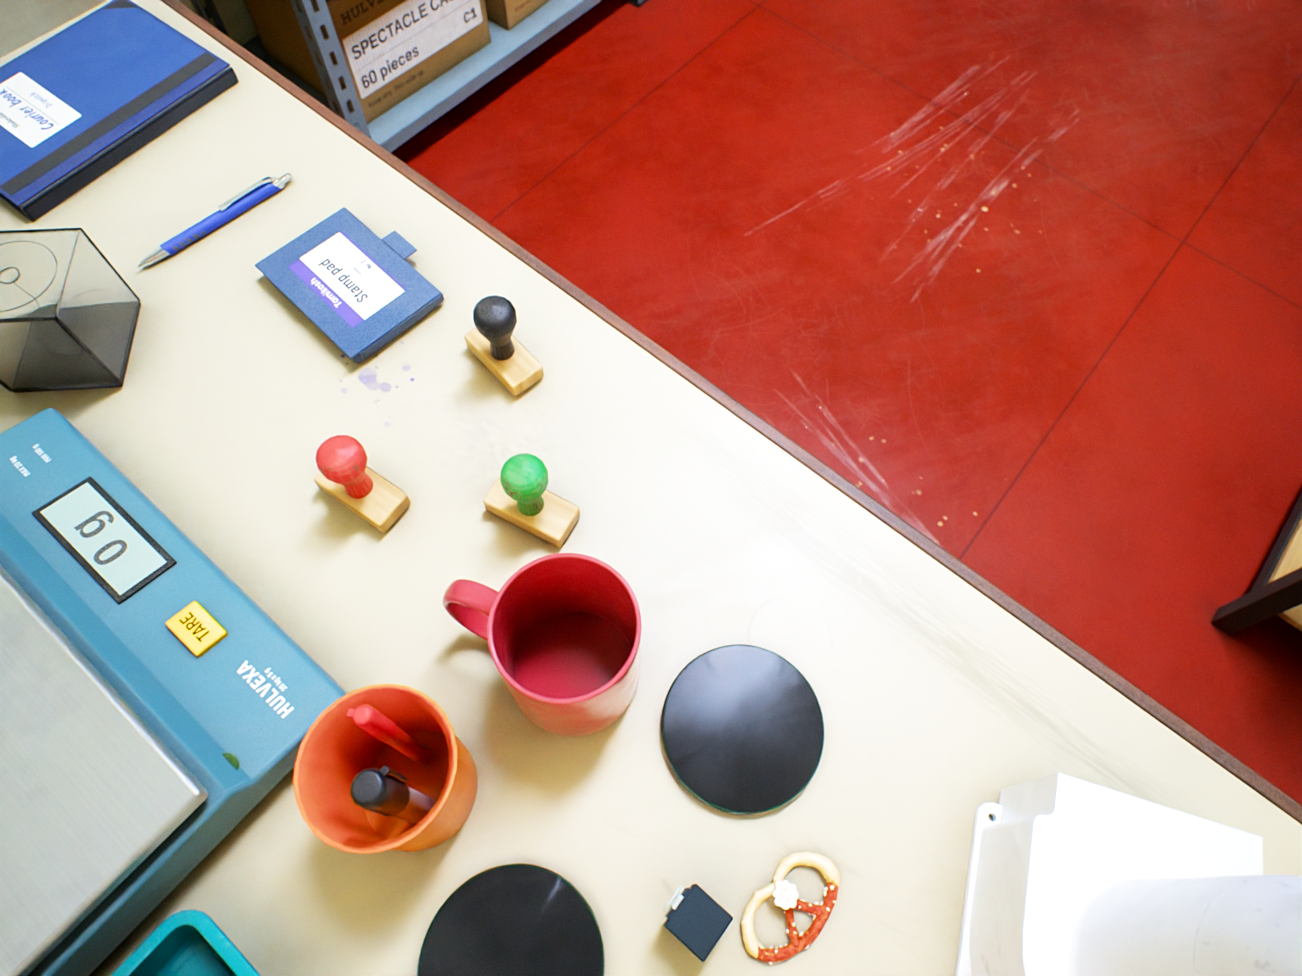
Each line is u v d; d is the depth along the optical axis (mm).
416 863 472
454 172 1808
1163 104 1991
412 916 461
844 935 465
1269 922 283
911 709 521
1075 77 2022
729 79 1972
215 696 472
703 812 490
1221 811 502
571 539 562
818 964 458
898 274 1731
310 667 488
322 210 681
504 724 508
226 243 662
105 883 401
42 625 454
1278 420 1608
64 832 409
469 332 613
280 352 619
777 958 453
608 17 2053
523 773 496
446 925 452
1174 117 1973
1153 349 1671
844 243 1762
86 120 692
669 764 498
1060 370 1640
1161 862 417
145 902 433
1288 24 2143
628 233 1752
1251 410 1616
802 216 1791
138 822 412
